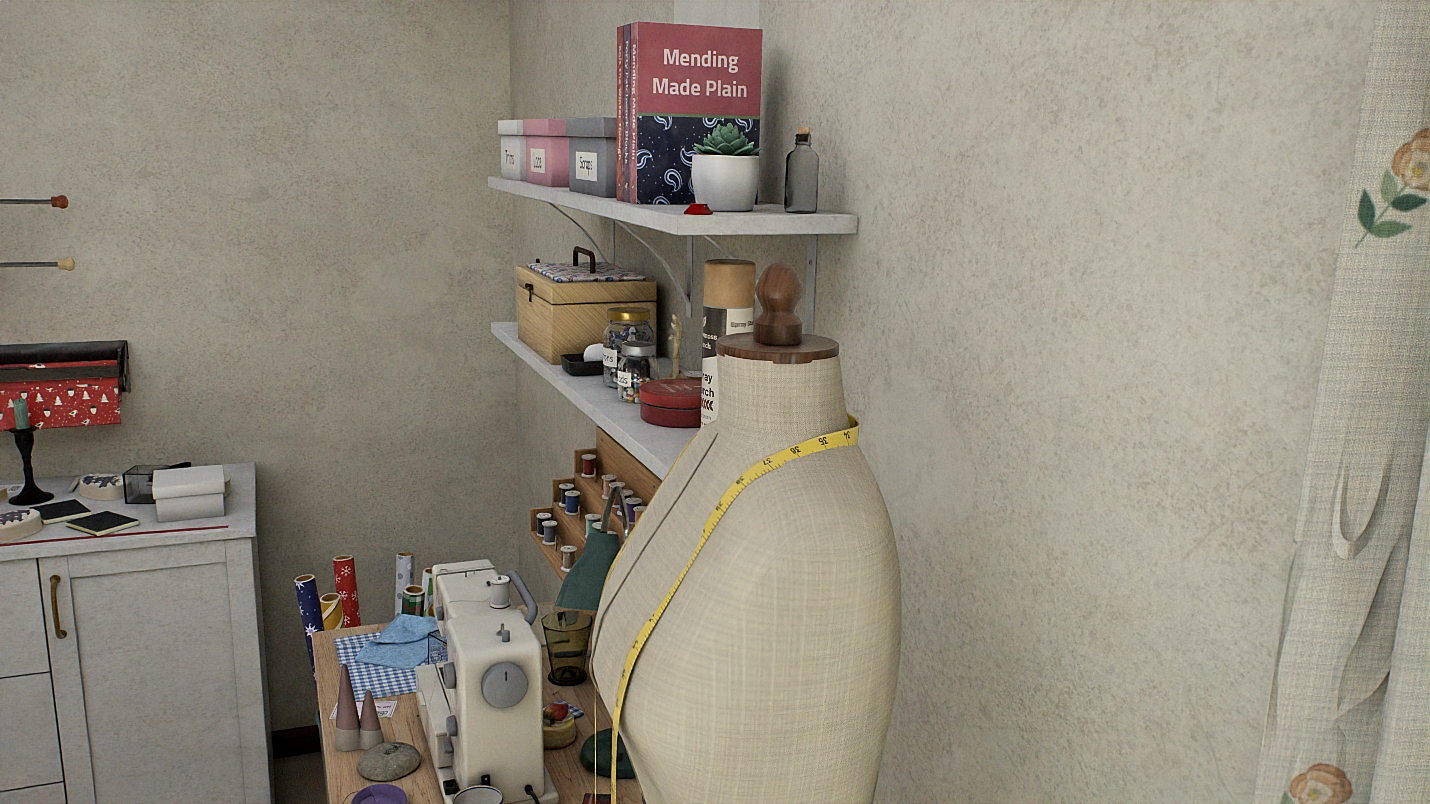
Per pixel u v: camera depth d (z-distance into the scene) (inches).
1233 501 33.64
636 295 78.25
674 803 35.65
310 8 115.44
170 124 113.06
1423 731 22.67
